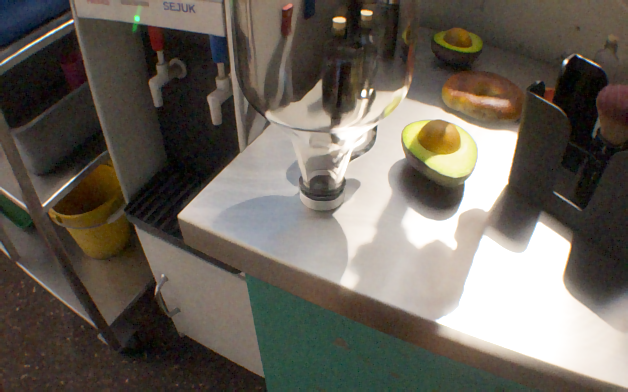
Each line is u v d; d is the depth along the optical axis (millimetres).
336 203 402
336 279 350
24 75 948
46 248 1191
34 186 782
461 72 542
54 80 1037
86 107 836
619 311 311
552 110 338
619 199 321
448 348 328
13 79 922
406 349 412
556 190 410
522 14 617
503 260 358
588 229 363
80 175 809
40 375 1116
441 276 349
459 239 377
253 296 489
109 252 1156
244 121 572
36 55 965
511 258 360
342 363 490
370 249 371
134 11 537
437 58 621
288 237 382
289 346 526
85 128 859
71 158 841
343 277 351
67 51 1049
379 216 398
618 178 313
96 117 877
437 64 607
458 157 401
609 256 354
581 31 578
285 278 375
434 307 329
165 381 1140
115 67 717
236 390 1129
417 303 332
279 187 426
